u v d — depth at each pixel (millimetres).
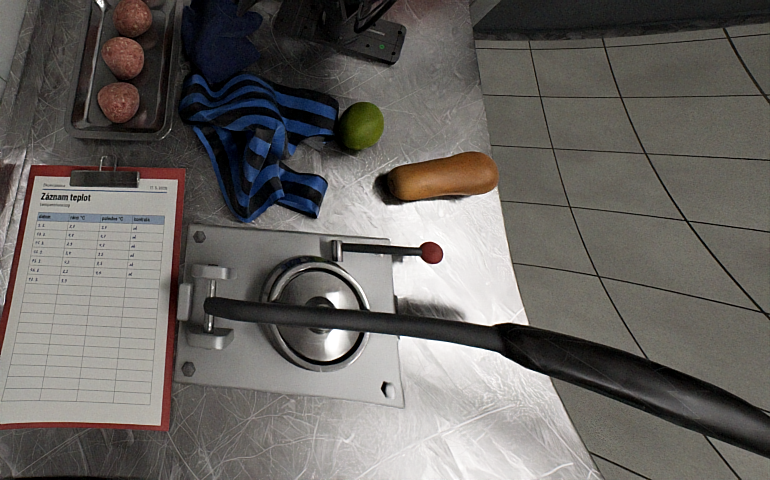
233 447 462
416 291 506
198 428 469
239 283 507
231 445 462
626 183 1386
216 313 434
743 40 1527
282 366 475
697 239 1336
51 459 469
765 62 1500
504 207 1370
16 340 506
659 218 1352
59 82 628
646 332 1260
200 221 547
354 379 467
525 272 1303
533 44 1565
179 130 592
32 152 591
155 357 492
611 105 1473
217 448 462
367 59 616
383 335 481
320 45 628
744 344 1263
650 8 1485
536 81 1516
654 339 1256
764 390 1239
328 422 465
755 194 1376
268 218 544
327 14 583
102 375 488
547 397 472
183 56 633
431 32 627
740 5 1514
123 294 518
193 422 471
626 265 1310
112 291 519
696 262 1317
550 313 1267
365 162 563
